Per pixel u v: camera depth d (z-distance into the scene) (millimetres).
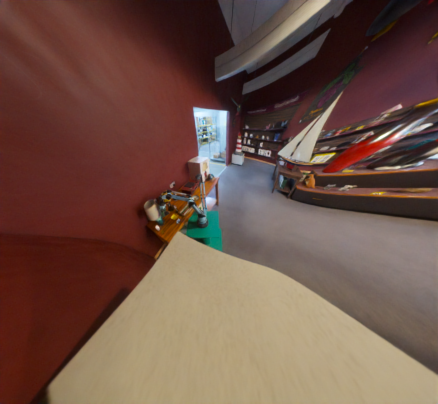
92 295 373
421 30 2531
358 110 2889
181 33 1174
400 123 1776
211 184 1865
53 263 487
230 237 1970
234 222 2205
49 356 265
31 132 652
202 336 211
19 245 591
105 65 782
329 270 1485
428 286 1533
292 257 1569
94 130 742
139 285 268
